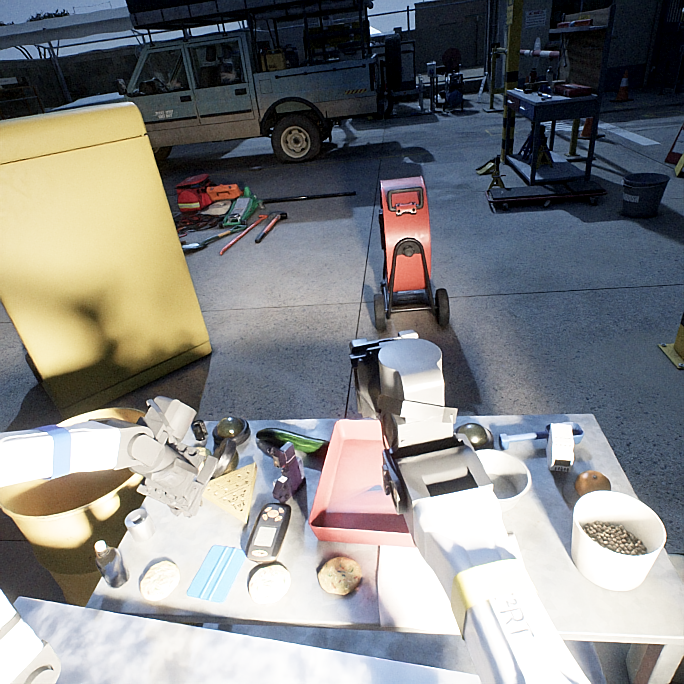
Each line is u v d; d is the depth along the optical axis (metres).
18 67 12.900
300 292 3.358
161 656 0.722
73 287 2.182
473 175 5.572
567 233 3.720
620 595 0.753
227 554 0.897
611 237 3.553
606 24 4.057
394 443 0.464
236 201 5.255
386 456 0.438
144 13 6.649
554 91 4.682
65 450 0.599
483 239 3.816
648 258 3.182
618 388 2.112
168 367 2.617
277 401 2.317
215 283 3.678
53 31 9.676
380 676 0.665
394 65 7.373
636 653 1.137
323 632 1.195
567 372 2.250
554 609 0.747
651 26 9.725
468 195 4.905
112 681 0.700
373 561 0.852
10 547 1.753
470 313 2.830
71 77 14.107
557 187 4.434
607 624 0.719
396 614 0.763
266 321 3.043
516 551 0.831
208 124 7.347
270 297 3.345
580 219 3.947
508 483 0.959
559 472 0.972
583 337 2.481
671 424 1.894
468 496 0.377
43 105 13.749
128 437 0.675
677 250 3.235
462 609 0.317
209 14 6.593
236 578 0.854
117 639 0.752
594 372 2.226
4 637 0.564
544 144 5.001
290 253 4.053
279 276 3.650
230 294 3.468
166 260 2.426
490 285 3.111
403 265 2.602
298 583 0.833
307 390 2.365
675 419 1.914
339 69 6.724
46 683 0.604
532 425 1.096
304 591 0.819
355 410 2.191
